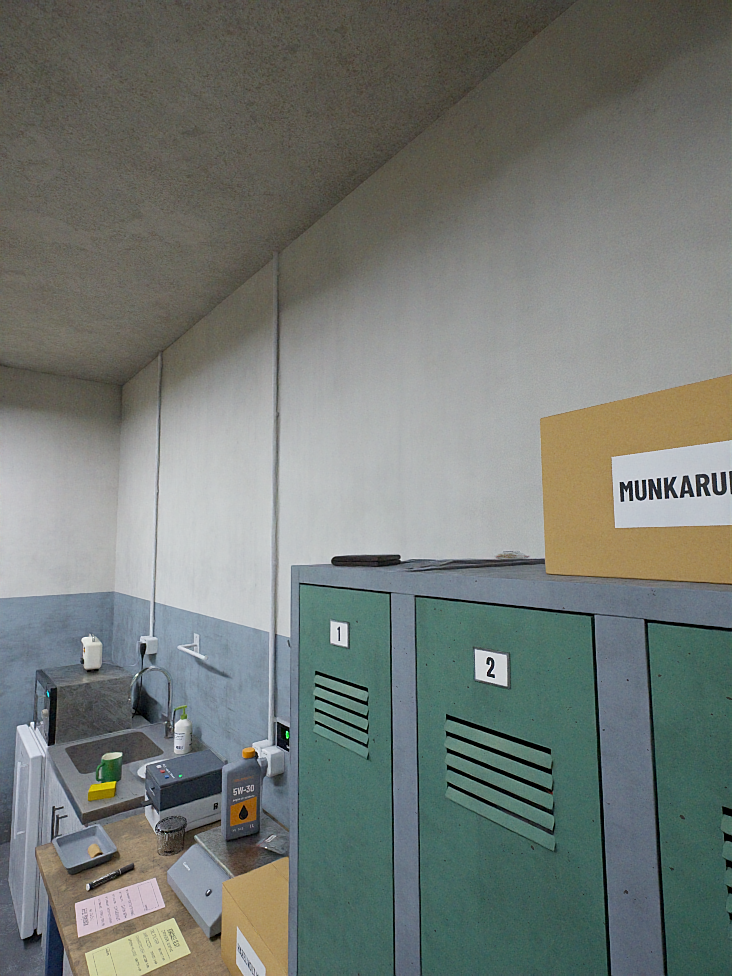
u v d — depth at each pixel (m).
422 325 1.454
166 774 1.855
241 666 2.180
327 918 0.824
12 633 3.370
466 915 0.619
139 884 1.538
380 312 1.600
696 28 0.946
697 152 0.934
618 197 1.041
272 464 2.024
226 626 2.312
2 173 1.655
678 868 0.450
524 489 1.172
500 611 0.605
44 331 2.890
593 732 0.514
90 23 1.179
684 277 0.939
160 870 1.604
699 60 0.939
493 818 0.594
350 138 1.520
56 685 2.629
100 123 1.460
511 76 1.263
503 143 1.271
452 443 1.345
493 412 1.250
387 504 1.527
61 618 3.547
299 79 1.325
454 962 0.629
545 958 0.539
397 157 1.578
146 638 2.995
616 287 1.034
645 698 0.478
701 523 0.518
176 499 2.886
